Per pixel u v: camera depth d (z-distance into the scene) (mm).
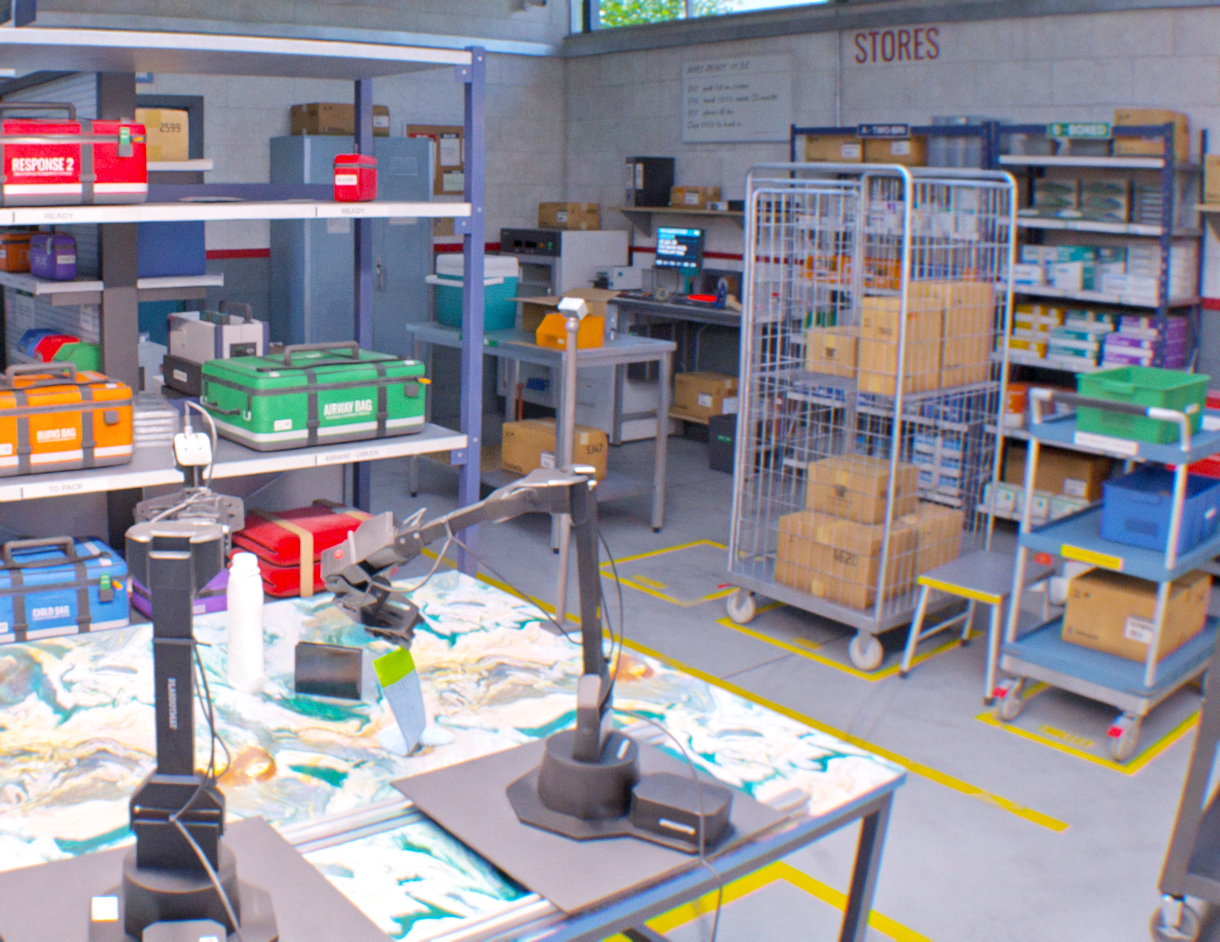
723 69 7083
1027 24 5229
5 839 1482
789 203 6155
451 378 8231
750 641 4058
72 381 2738
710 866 1311
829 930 2310
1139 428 2913
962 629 3963
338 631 2267
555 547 5152
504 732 1815
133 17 6891
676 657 3951
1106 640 3128
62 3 6738
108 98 3239
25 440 2651
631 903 1332
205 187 3349
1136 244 4652
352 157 3020
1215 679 1950
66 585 2732
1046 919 2209
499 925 1251
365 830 1508
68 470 2741
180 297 3419
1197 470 4175
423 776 1603
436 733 1807
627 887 1299
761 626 4198
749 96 6917
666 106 7565
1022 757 2989
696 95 7304
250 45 2740
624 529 5516
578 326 2175
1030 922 2210
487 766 1627
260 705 1930
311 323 7176
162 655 1209
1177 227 4369
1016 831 2603
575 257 7705
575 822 1443
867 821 1608
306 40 7471
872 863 1602
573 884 1313
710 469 6657
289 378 2922
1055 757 2959
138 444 2971
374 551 1573
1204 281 4502
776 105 6736
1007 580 3467
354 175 3019
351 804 1597
